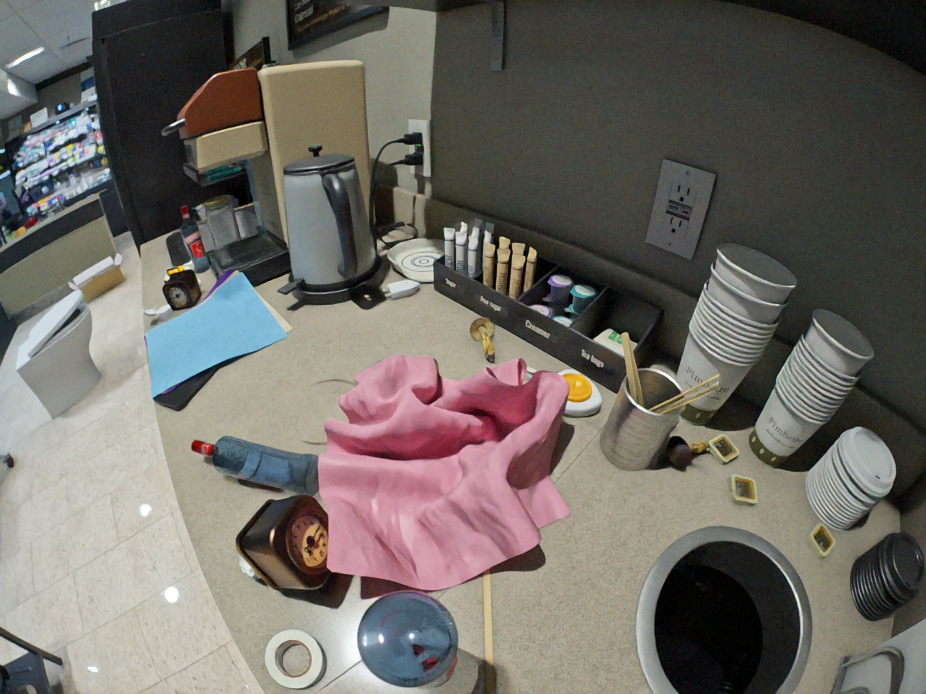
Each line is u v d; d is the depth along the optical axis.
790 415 0.283
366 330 0.528
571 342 0.449
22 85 1.599
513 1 0.405
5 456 0.997
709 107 0.315
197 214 1.456
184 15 0.939
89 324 1.517
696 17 0.264
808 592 0.204
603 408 0.411
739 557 0.270
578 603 0.243
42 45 1.273
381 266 0.645
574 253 0.534
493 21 0.440
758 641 0.322
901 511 0.228
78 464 1.185
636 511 0.305
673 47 0.305
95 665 0.541
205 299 0.591
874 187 0.206
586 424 0.393
